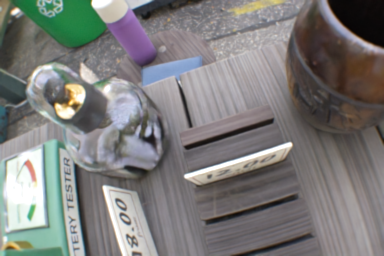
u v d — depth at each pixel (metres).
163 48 0.688
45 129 0.259
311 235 0.147
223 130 0.177
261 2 1.230
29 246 0.173
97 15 1.338
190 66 0.606
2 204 0.200
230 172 0.153
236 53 1.156
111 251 0.193
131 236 0.159
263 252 0.145
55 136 0.251
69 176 0.210
